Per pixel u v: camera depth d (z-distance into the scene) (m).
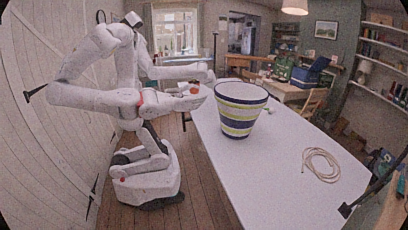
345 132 1.733
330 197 0.340
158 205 0.900
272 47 3.304
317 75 1.470
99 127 1.242
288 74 1.844
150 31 2.348
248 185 0.458
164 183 0.832
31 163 0.328
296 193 0.397
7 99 0.207
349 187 0.344
